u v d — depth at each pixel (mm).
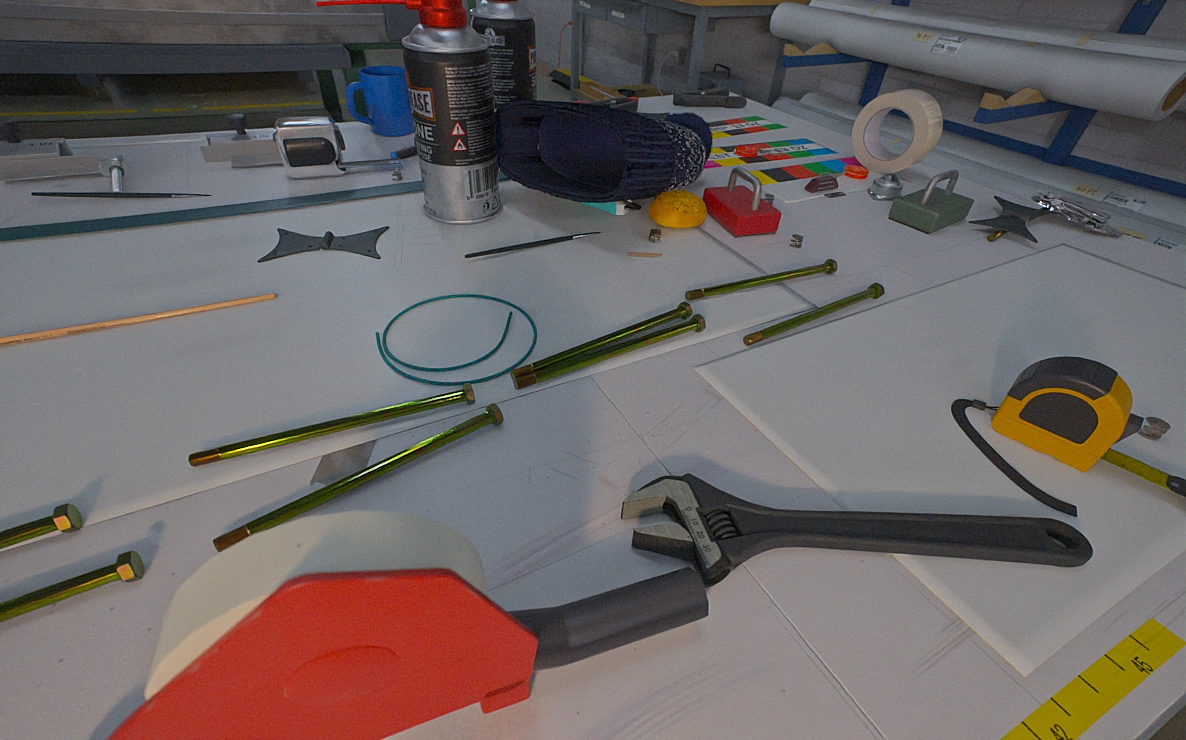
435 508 376
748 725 283
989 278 668
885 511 391
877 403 481
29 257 597
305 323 531
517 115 736
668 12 3174
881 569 356
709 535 351
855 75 2832
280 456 403
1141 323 603
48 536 347
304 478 390
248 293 566
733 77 3197
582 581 340
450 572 200
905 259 699
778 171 920
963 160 2164
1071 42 1923
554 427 441
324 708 222
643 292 605
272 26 1809
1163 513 404
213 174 800
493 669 252
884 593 343
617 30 4511
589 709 285
